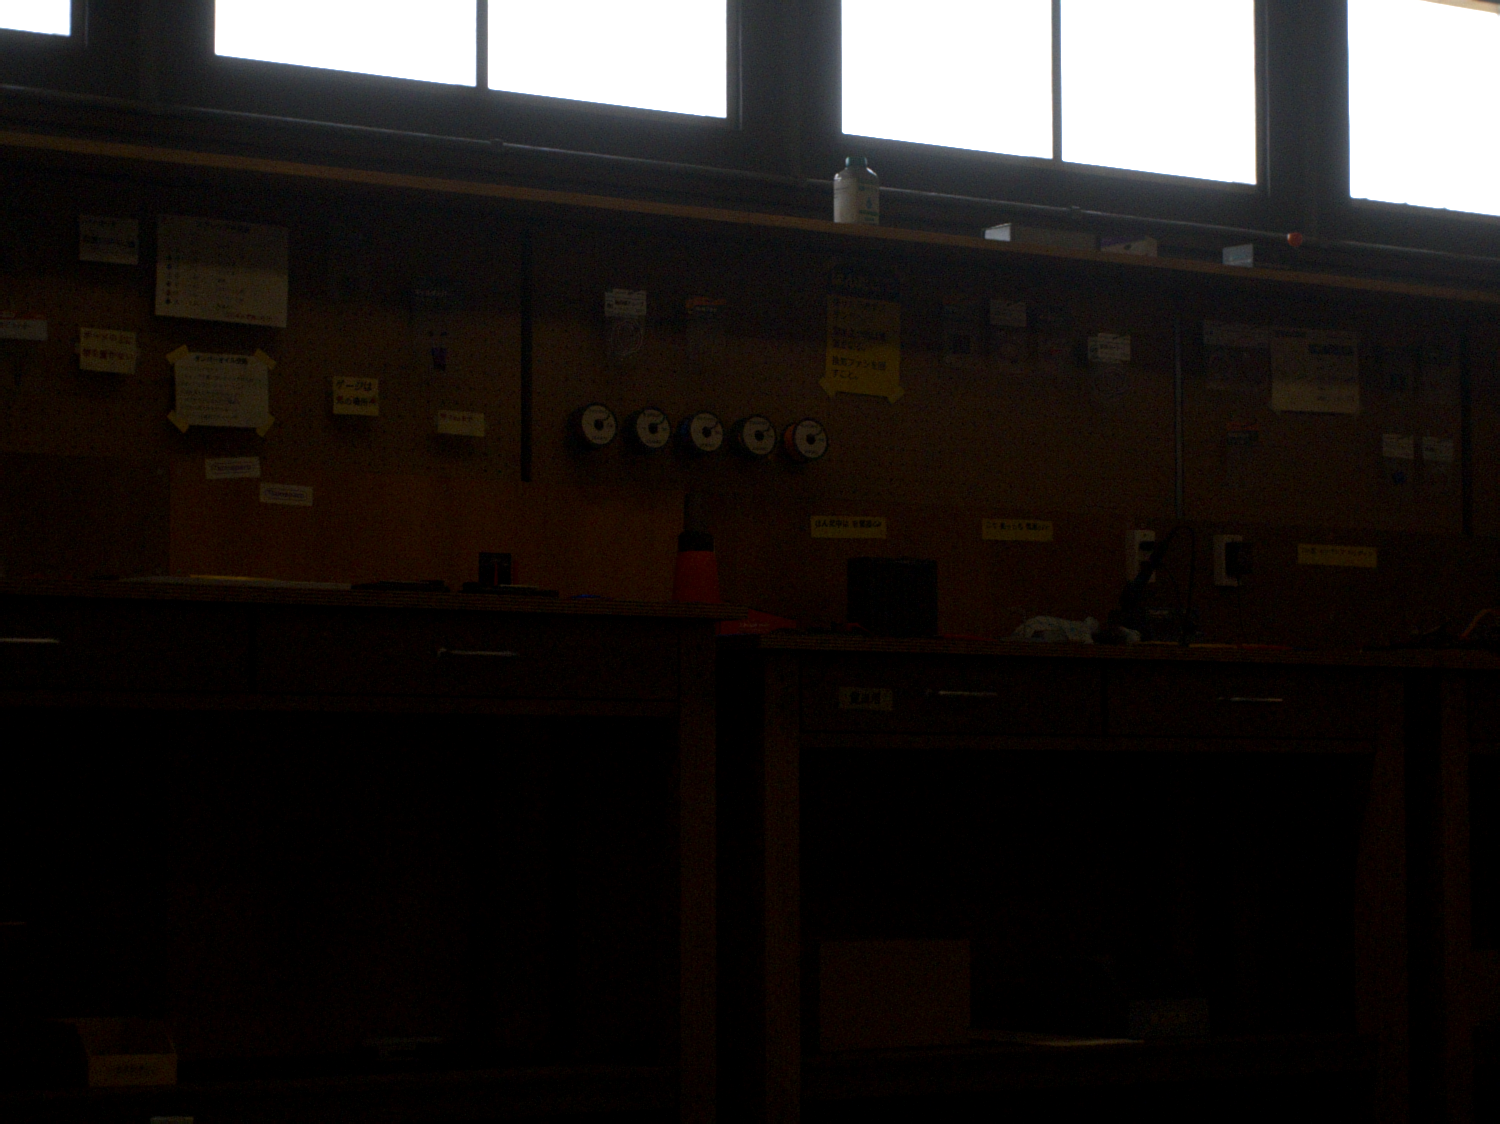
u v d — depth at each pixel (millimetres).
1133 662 5686
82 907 5255
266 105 8694
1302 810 6571
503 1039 5536
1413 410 6780
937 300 6177
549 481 5731
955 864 6131
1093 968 5820
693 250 5907
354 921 5497
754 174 9401
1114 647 5544
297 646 4814
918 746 5378
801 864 5957
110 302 5333
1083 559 6322
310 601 4791
